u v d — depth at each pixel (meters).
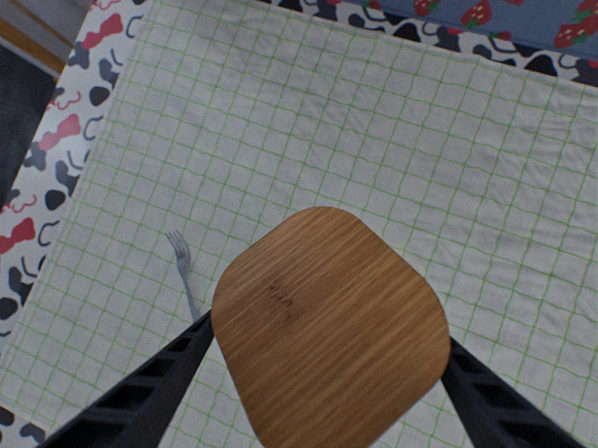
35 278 0.379
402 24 0.353
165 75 0.384
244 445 0.326
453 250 0.320
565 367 0.296
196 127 0.372
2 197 1.252
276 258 0.089
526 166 0.319
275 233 0.095
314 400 0.065
